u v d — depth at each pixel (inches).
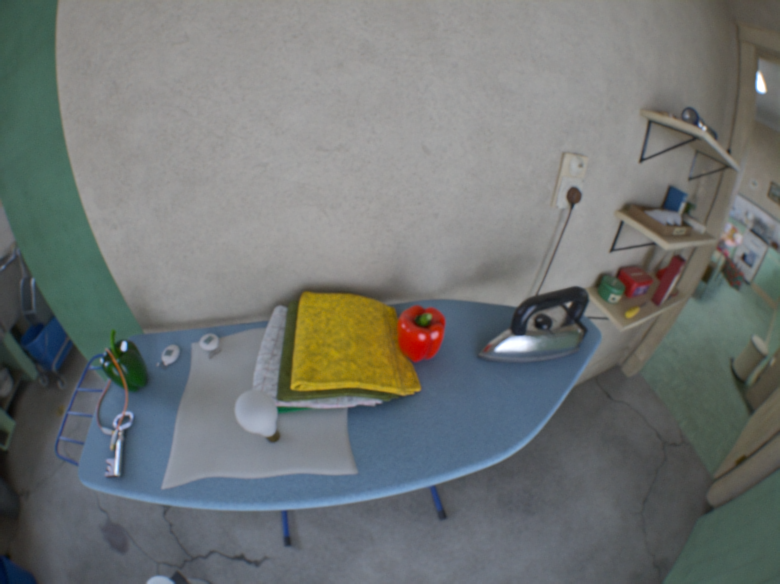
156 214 16.25
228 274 20.69
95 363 26.19
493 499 36.50
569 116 18.63
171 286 19.84
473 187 21.16
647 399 47.18
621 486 32.83
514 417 15.50
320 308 20.05
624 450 38.75
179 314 21.56
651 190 25.79
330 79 14.52
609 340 47.27
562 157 20.80
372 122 16.77
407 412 16.17
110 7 6.27
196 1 8.90
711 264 85.78
